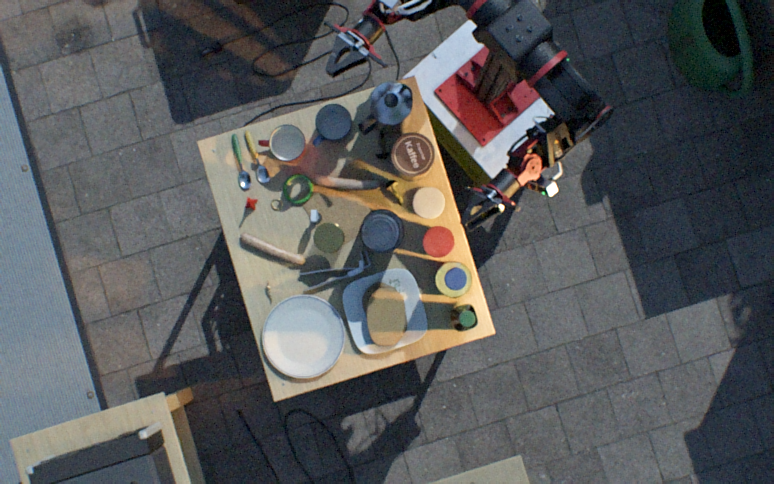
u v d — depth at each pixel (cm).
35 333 352.5
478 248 354.8
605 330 353.6
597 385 352.6
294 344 278.1
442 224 280.5
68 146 356.0
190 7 358.5
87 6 358.4
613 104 357.4
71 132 356.3
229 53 357.8
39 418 351.1
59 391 351.6
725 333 353.6
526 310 353.9
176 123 356.5
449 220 280.5
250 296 279.3
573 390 352.5
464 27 310.7
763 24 339.6
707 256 354.9
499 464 347.9
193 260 354.2
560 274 354.4
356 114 281.9
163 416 301.7
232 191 280.7
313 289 279.5
